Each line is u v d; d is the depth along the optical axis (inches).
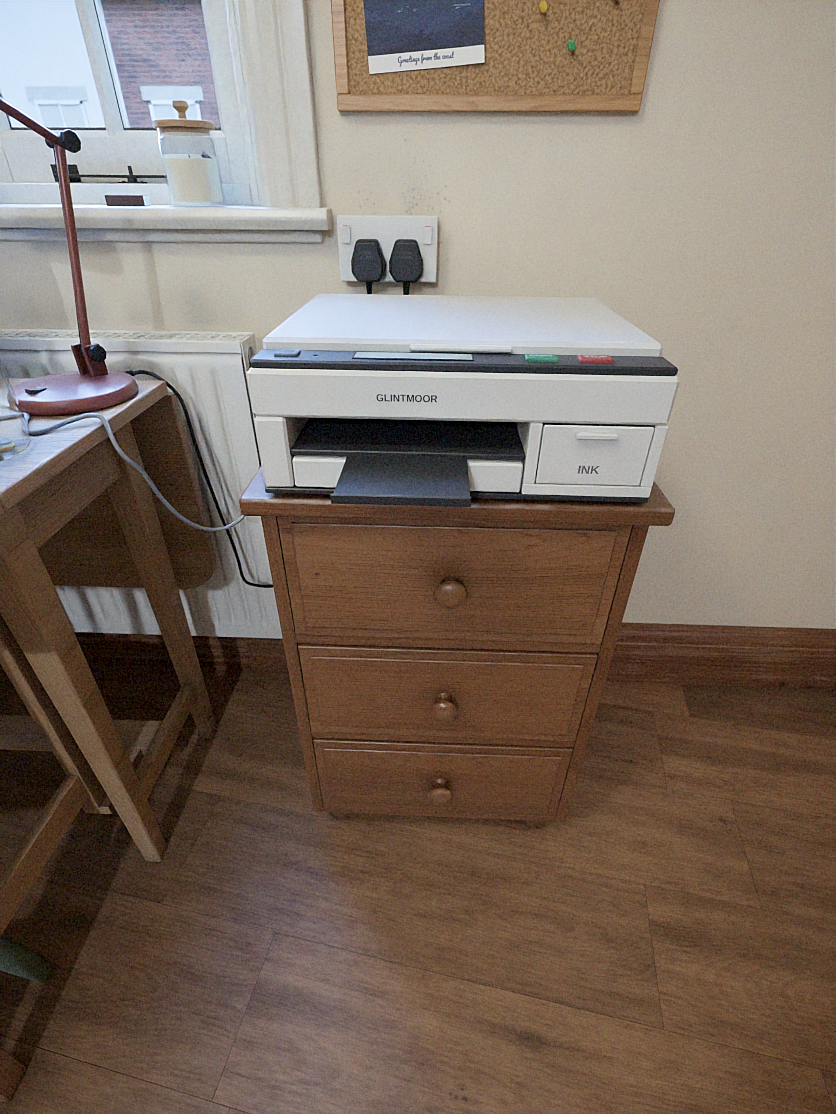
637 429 20.25
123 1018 29.93
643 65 26.87
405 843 38.06
